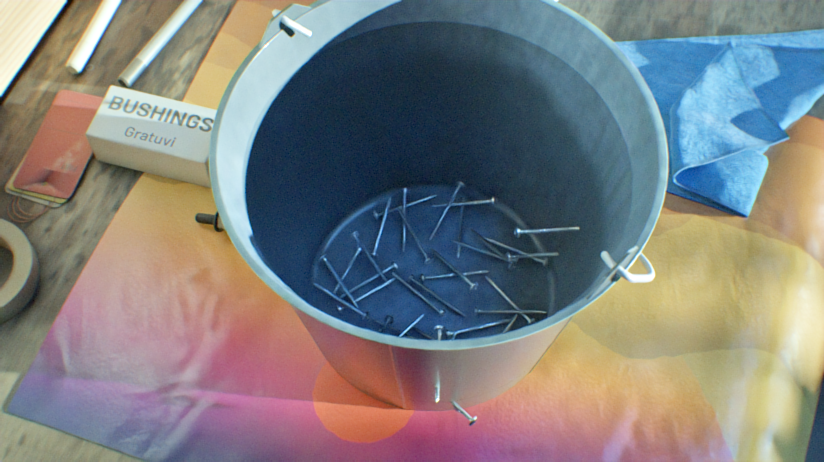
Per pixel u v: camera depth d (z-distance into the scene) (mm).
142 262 1005
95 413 932
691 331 973
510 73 908
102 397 940
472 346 705
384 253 1003
